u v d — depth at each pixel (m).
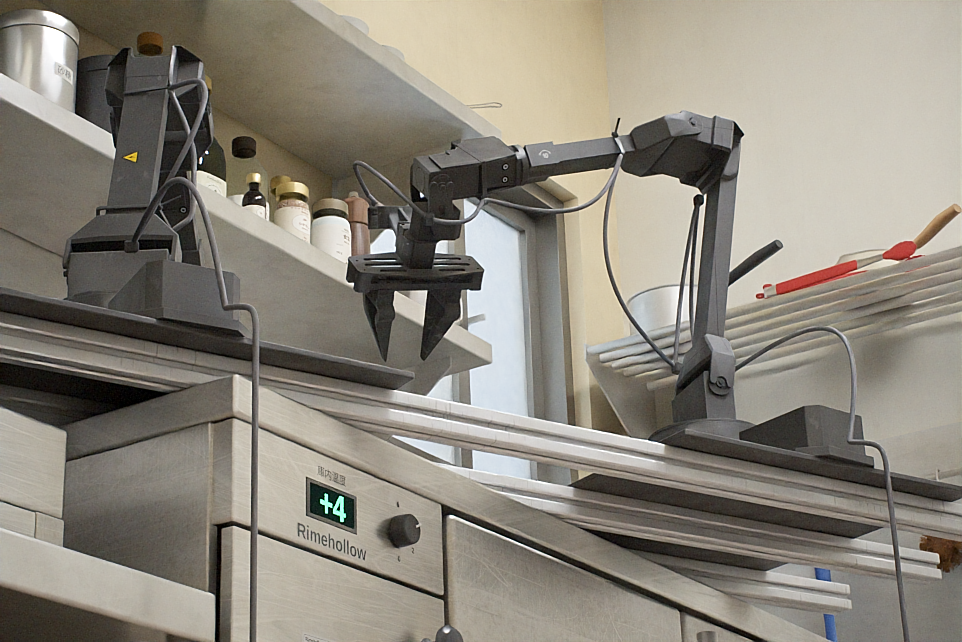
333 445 1.682
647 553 2.206
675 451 1.883
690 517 2.062
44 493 1.515
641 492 2.013
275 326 2.591
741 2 3.685
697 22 3.728
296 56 2.592
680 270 3.580
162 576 1.571
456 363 2.730
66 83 2.154
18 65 2.133
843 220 3.424
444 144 2.825
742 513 2.089
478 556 1.834
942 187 3.337
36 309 1.544
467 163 2.141
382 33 3.139
